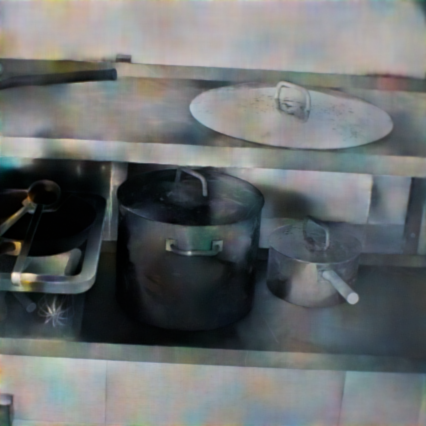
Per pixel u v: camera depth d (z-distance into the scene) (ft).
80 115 7.095
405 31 7.857
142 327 7.488
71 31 7.946
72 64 7.906
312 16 7.839
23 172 8.406
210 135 6.841
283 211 8.475
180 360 7.309
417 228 8.378
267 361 7.292
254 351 7.263
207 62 8.013
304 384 9.127
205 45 7.959
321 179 8.352
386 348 7.341
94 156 6.722
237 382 9.137
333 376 9.086
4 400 9.155
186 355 7.291
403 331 7.560
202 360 7.304
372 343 7.396
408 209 8.354
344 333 7.510
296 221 8.506
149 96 7.514
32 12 7.893
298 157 6.681
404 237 8.452
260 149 6.668
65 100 7.368
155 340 7.336
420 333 7.541
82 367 9.123
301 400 9.194
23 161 8.369
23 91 7.519
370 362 7.273
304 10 7.823
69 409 9.304
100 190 8.449
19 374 9.173
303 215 8.483
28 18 7.913
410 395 9.146
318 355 7.262
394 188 8.363
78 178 8.413
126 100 7.414
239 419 9.292
